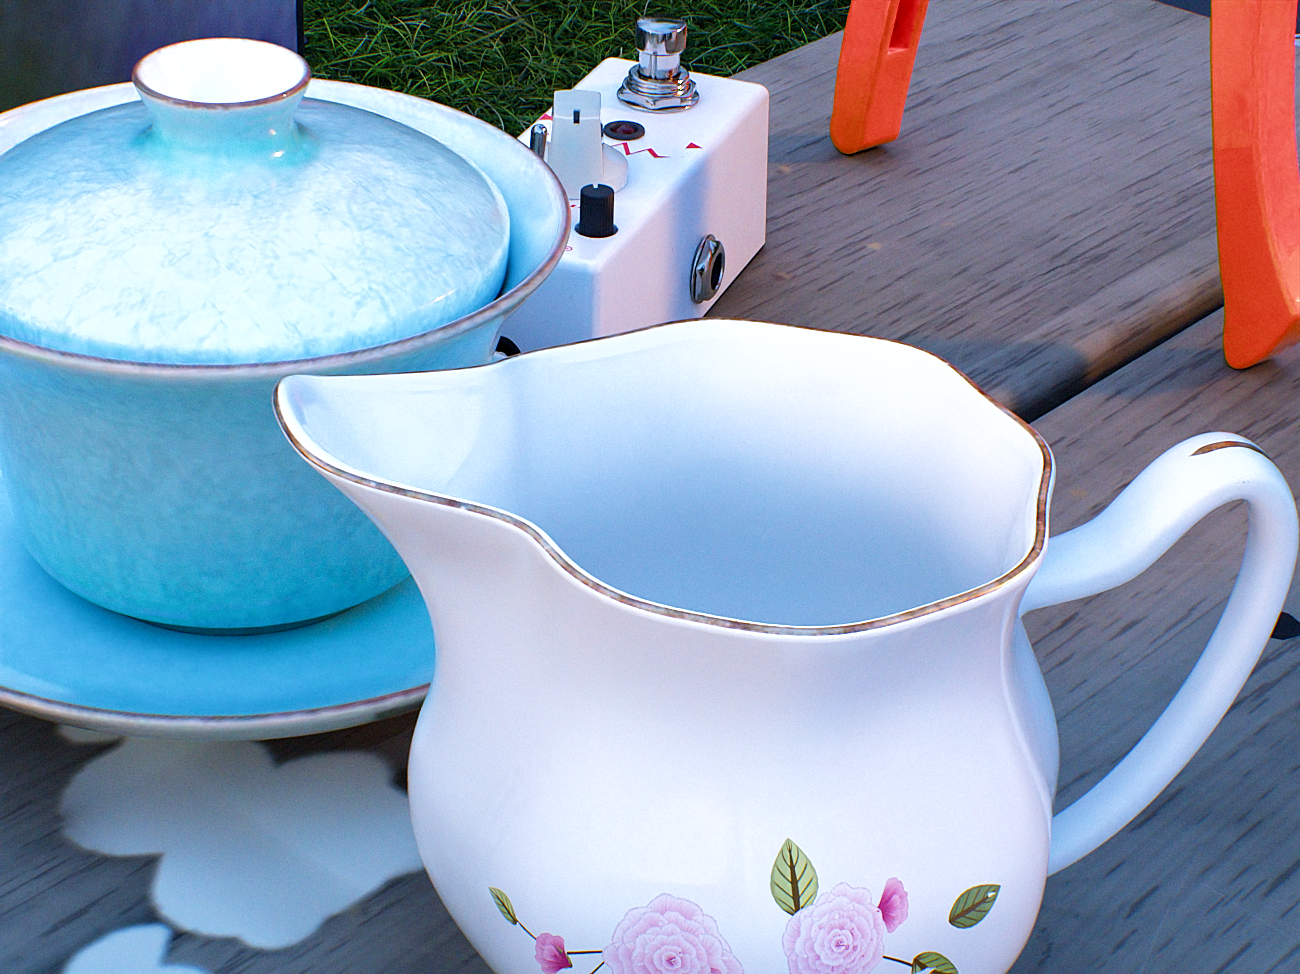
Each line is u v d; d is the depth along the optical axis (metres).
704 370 0.371
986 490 0.354
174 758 0.422
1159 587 0.474
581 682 0.323
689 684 0.317
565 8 2.704
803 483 0.377
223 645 0.425
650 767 0.323
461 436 0.346
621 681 0.320
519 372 0.355
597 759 0.325
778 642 0.308
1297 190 0.529
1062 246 0.588
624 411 0.368
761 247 0.580
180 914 0.391
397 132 0.432
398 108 0.460
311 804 0.414
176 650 0.424
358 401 0.339
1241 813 0.421
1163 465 0.351
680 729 0.321
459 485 0.345
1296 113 0.654
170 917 0.390
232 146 0.406
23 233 0.401
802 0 2.785
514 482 0.354
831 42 0.682
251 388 0.382
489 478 0.349
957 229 0.594
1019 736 0.338
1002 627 0.326
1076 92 0.660
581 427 0.365
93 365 0.379
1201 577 0.478
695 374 0.371
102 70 1.294
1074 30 0.694
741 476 0.379
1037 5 0.708
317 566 0.415
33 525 0.422
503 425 0.350
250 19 1.422
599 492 0.371
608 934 0.328
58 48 1.254
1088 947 0.393
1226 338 0.541
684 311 0.541
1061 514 0.494
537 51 2.622
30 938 0.388
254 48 0.421
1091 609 0.468
